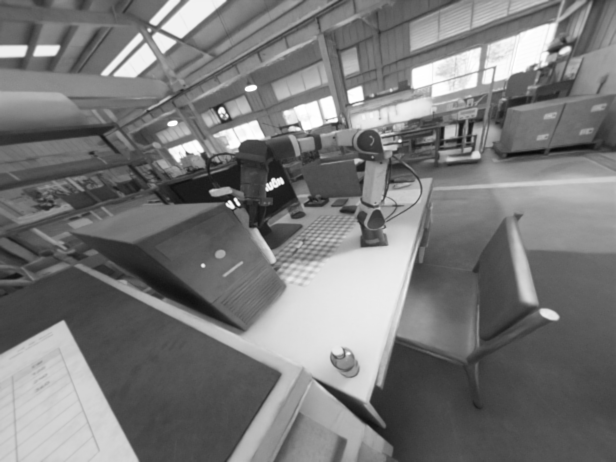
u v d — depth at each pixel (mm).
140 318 241
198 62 11561
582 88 3393
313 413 172
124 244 315
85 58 10173
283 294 570
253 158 425
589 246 1276
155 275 412
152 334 213
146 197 9064
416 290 768
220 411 136
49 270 942
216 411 136
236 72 7477
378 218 601
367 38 9721
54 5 6777
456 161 3348
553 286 1087
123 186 2298
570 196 1827
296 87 12513
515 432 661
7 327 286
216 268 396
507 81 5776
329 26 5584
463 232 1689
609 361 767
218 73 7702
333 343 410
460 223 1818
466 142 3799
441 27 8580
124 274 2165
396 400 799
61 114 1791
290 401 141
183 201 582
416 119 3505
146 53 10467
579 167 2320
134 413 146
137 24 8292
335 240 777
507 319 383
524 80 5588
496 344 417
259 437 121
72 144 13277
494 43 8329
